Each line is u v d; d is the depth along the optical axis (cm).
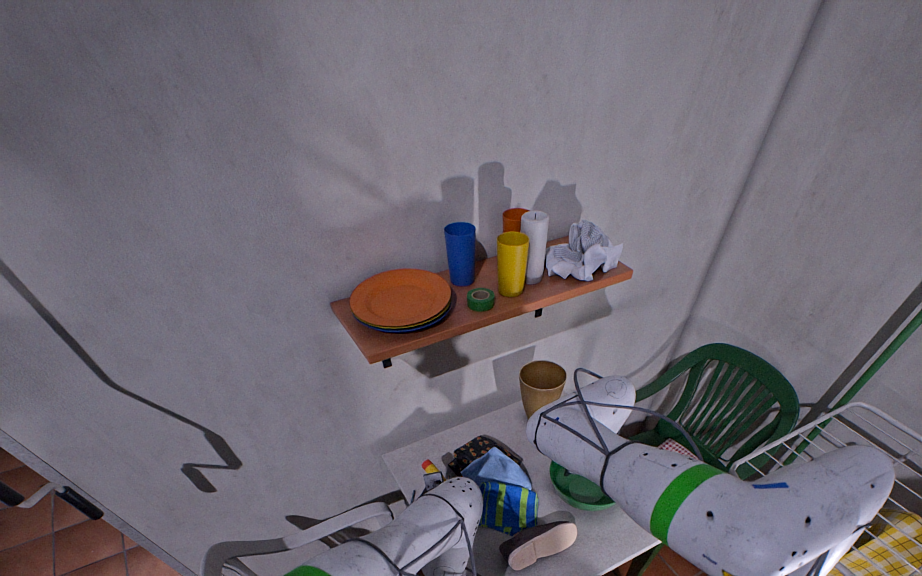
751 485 49.5
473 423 133.8
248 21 57.8
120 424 87.9
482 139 81.9
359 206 80.1
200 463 103.6
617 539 109.9
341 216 79.9
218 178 67.8
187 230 70.6
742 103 103.5
